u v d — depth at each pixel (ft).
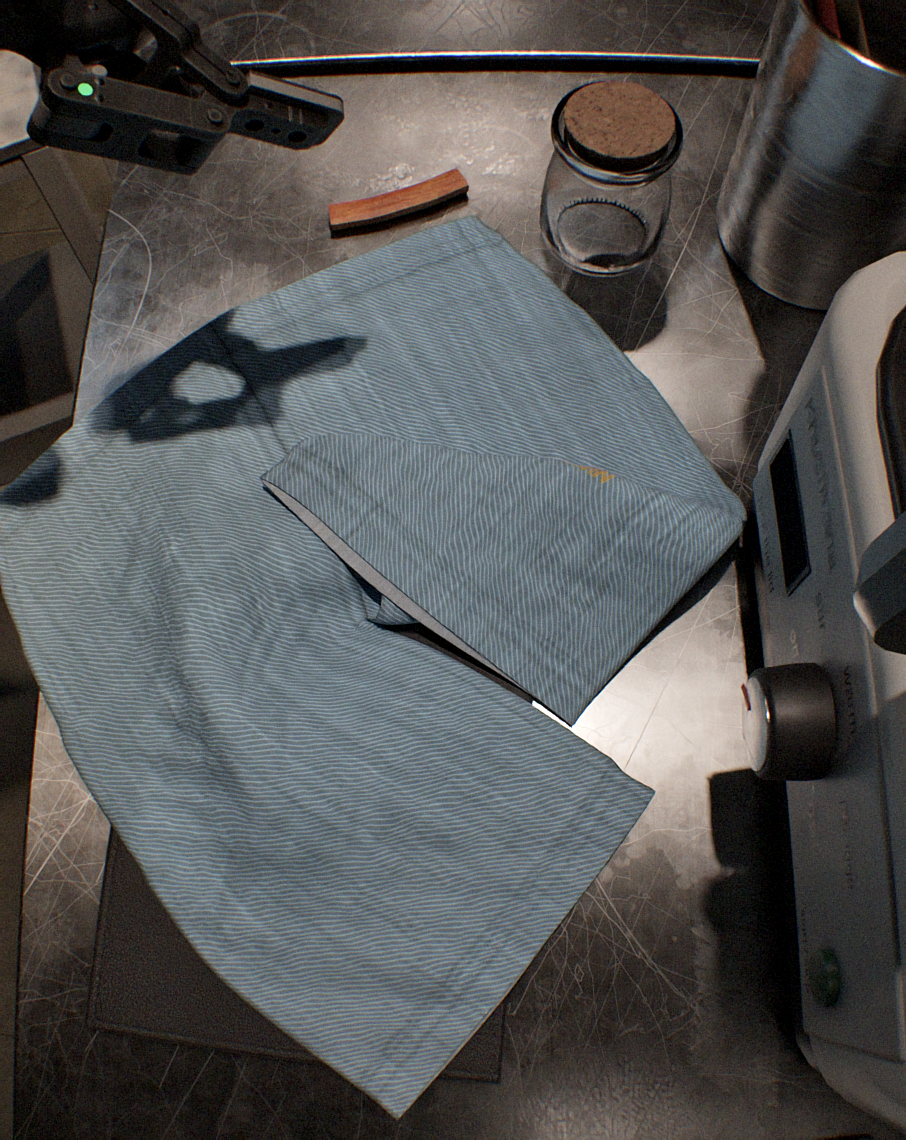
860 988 0.931
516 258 1.626
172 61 1.005
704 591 1.463
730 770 1.385
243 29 1.824
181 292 1.639
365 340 1.580
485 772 1.372
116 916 1.334
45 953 1.329
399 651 1.424
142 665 1.421
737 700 1.414
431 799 1.350
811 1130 1.233
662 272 1.627
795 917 1.239
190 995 1.301
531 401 1.543
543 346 1.574
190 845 1.347
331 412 1.548
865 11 1.364
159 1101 1.267
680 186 1.680
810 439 1.065
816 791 1.078
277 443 1.526
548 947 1.321
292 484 1.436
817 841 1.073
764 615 1.375
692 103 1.739
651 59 1.780
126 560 1.476
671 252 1.638
